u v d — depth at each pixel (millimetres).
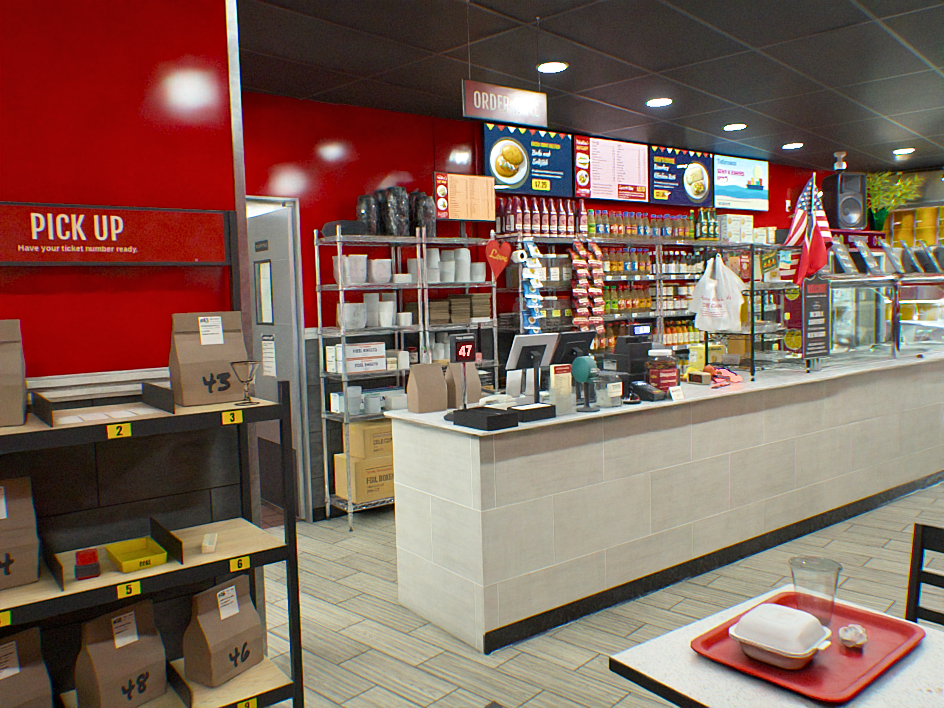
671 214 7098
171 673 2087
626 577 3626
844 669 1409
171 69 2214
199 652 2109
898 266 5630
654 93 5032
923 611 1970
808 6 3545
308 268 4992
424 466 3416
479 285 5359
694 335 6860
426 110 5312
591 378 3420
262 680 2112
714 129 6228
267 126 4794
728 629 1560
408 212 5052
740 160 7541
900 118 6016
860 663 1430
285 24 3579
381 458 4979
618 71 4503
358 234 4858
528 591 3263
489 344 5845
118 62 2130
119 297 2154
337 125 5075
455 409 3477
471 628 3204
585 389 3463
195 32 2250
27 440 1696
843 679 1374
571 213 5906
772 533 4330
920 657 1451
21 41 1992
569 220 5901
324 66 4243
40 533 2060
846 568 3967
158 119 2198
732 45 4081
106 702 1924
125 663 1971
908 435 5273
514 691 2835
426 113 5399
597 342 6168
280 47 3902
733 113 5680
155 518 2234
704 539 3969
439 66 4305
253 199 4794
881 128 6383
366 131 5203
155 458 2228
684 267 6715
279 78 4447
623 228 6283
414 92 4836
